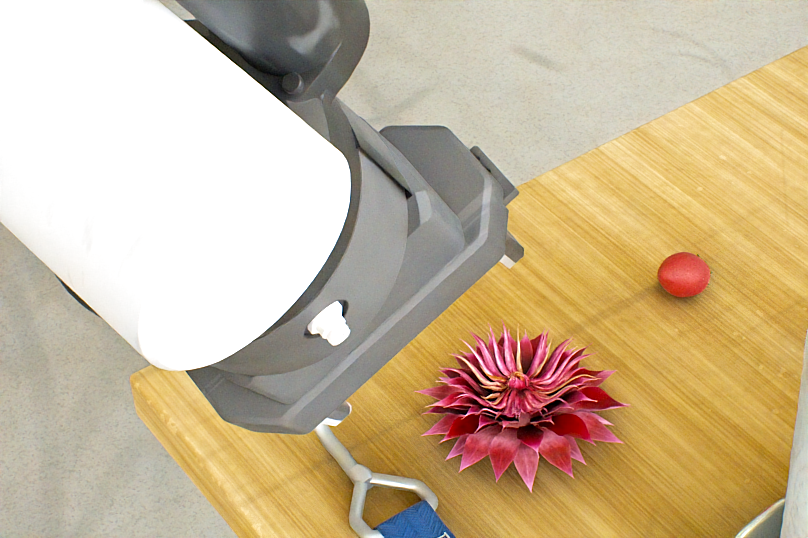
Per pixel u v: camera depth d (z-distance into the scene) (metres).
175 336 0.415
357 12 0.487
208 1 0.434
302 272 0.442
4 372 2.027
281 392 0.587
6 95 0.414
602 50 2.424
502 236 0.611
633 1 2.506
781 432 0.823
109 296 0.407
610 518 0.791
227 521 0.830
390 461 0.822
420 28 2.483
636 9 2.491
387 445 0.829
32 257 2.169
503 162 2.259
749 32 2.438
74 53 0.413
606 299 0.894
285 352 0.523
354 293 0.519
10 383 2.013
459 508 0.799
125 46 0.415
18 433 1.956
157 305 0.400
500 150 2.277
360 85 2.392
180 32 0.427
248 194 0.399
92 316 2.087
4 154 0.416
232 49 0.491
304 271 0.443
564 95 2.355
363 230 0.509
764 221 0.931
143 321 0.403
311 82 0.481
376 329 0.598
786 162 0.965
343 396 0.617
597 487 0.804
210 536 1.837
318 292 0.501
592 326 0.880
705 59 2.398
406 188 0.539
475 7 2.514
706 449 0.818
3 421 1.971
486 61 2.418
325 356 0.540
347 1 0.479
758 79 1.020
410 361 0.868
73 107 0.408
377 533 0.778
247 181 0.396
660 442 0.822
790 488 0.659
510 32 2.465
